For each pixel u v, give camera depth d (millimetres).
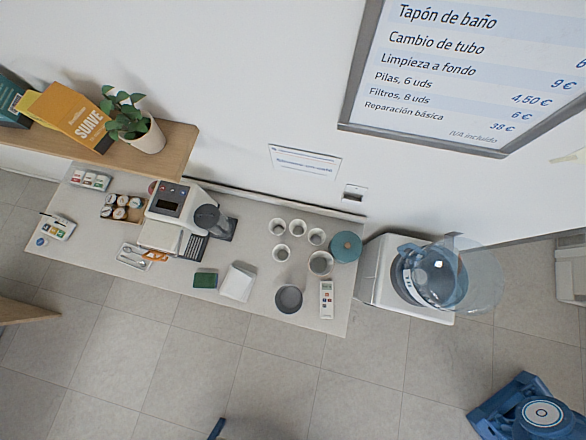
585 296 1592
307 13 307
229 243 1043
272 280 994
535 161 462
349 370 1684
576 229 677
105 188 1129
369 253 1199
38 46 491
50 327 1834
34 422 1669
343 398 1640
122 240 1064
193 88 499
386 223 1042
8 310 1679
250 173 871
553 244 1863
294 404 1641
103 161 619
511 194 590
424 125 437
